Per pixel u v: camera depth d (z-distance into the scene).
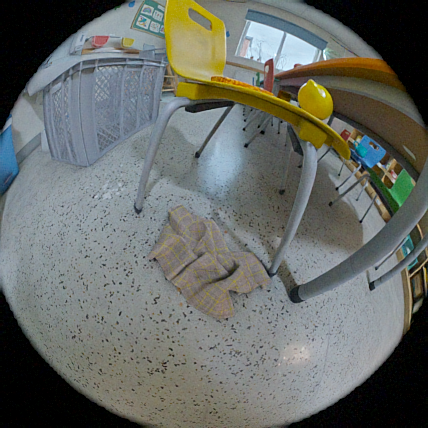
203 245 0.289
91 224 0.268
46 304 0.099
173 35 0.091
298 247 0.363
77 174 0.353
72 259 0.200
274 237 0.369
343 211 0.581
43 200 0.243
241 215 0.393
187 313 0.214
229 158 0.586
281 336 0.201
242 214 0.397
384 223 0.815
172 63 0.131
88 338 0.113
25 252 0.124
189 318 0.209
